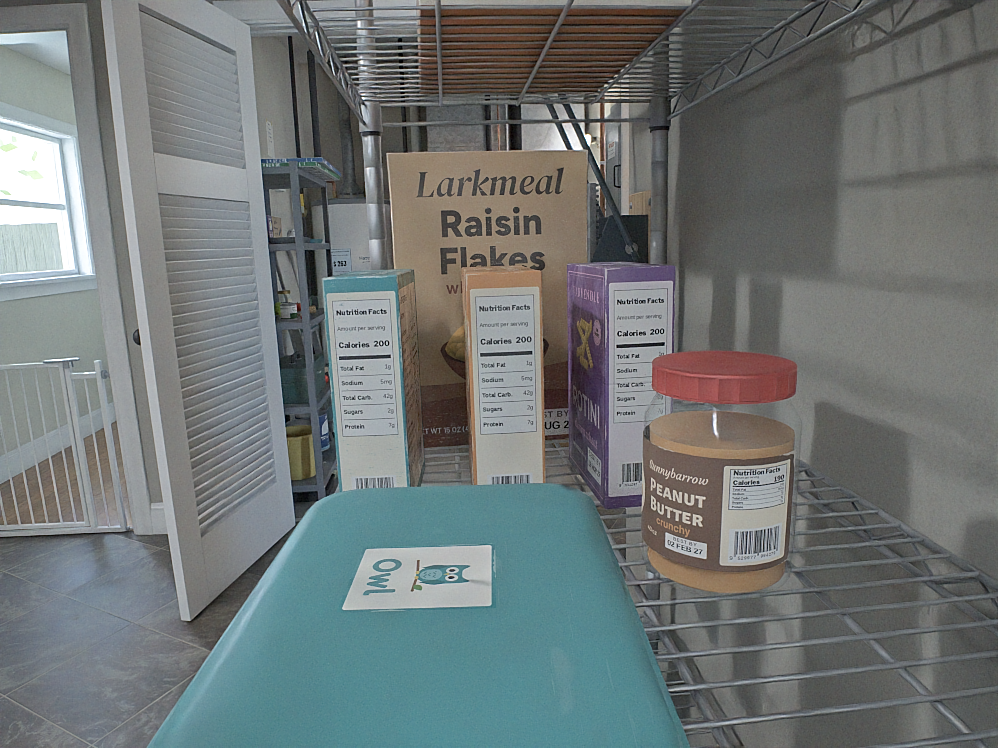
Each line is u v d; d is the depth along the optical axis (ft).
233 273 7.773
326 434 11.410
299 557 0.880
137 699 5.675
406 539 0.926
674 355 1.384
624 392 1.623
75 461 8.947
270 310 8.552
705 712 0.961
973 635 1.443
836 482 1.810
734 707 2.798
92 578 7.877
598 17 1.877
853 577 1.906
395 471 1.617
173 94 6.584
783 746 2.362
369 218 3.019
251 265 8.179
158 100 6.356
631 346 1.603
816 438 2.083
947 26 1.433
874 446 1.787
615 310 1.583
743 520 1.193
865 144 1.759
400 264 2.117
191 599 6.872
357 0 2.832
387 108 14.532
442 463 2.098
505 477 1.602
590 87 2.772
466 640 0.683
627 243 3.508
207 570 7.164
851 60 1.794
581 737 0.541
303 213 12.697
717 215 2.771
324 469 10.391
